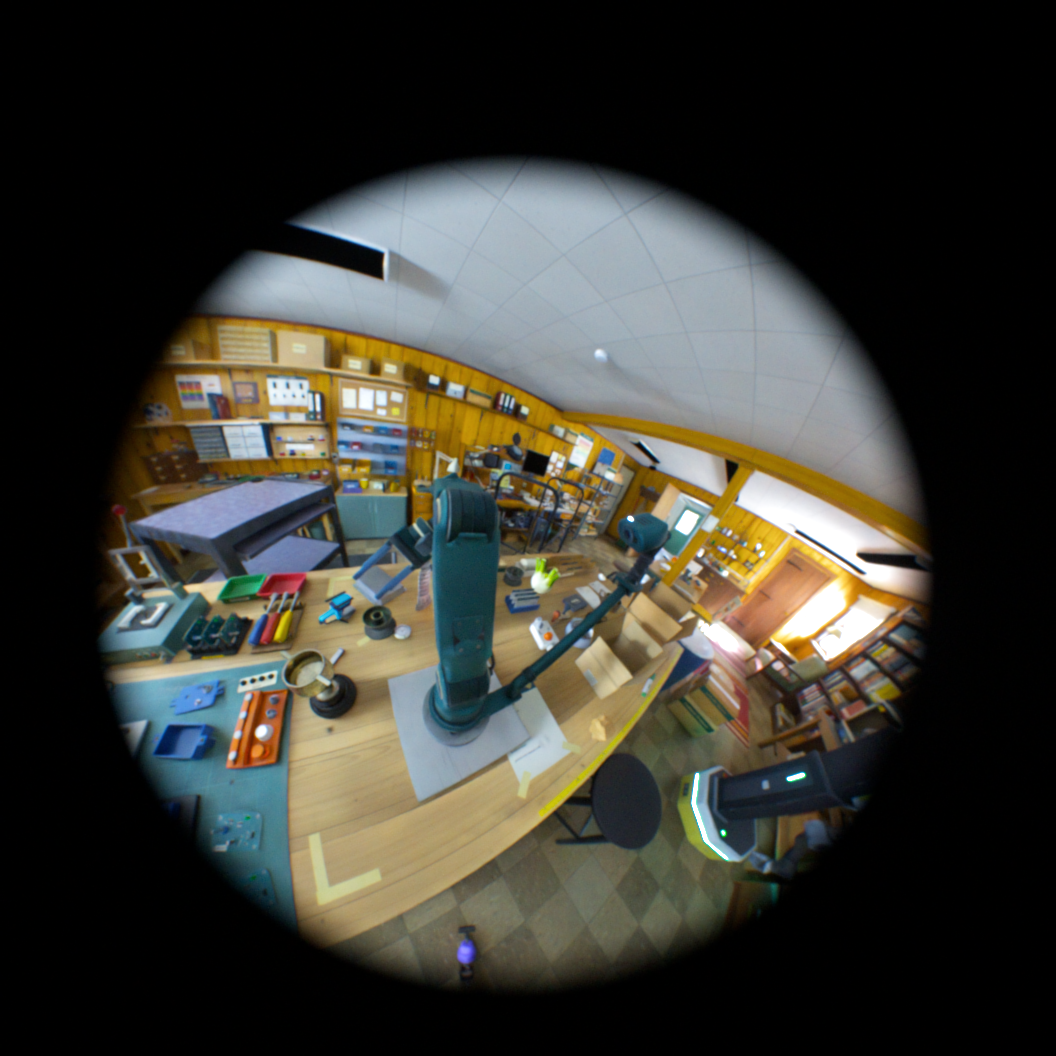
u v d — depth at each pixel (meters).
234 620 0.293
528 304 0.675
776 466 0.904
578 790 0.847
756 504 2.137
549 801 0.282
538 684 0.500
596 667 0.515
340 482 1.885
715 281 0.240
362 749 0.270
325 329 0.916
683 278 0.284
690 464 2.383
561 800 0.286
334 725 0.281
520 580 0.869
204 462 0.900
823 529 1.205
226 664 0.249
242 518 0.433
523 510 3.644
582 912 0.367
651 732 1.213
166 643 0.173
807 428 0.502
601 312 0.596
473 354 1.439
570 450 3.223
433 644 0.511
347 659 0.394
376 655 0.430
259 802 0.135
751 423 0.796
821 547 1.487
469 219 0.254
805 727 0.830
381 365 1.264
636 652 0.586
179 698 0.151
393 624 0.512
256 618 0.357
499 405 2.073
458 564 0.182
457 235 0.316
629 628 0.614
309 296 0.539
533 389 2.090
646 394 1.215
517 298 0.644
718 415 0.950
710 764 1.010
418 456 2.193
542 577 0.809
